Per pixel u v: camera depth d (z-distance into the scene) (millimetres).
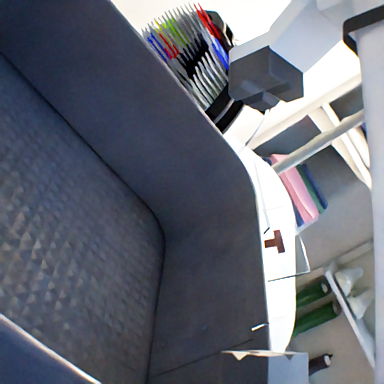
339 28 117
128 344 238
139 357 241
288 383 104
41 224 228
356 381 2399
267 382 99
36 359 102
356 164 1537
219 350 216
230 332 220
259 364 101
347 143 1533
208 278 264
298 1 117
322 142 865
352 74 1466
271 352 118
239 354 109
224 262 265
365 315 2378
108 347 225
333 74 1354
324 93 1531
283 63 127
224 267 262
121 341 235
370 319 2367
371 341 2230
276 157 1661
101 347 220
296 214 1643
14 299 189
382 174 82
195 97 354
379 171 82
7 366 105
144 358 244
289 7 120
